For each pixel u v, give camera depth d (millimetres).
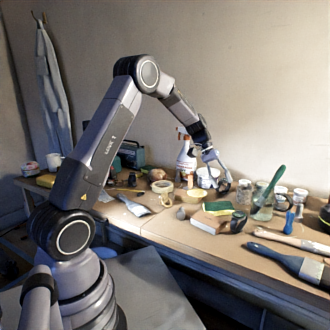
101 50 1384
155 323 597
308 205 888
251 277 585
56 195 413
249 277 588
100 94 1495
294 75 894
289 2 840
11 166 2054
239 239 695
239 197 901
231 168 1150
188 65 1115
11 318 622
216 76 1058
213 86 1079
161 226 769
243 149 1089
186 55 1106
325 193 954
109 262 813
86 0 1336
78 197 409
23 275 1549
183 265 1512
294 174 998
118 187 1085
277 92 942
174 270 1421
